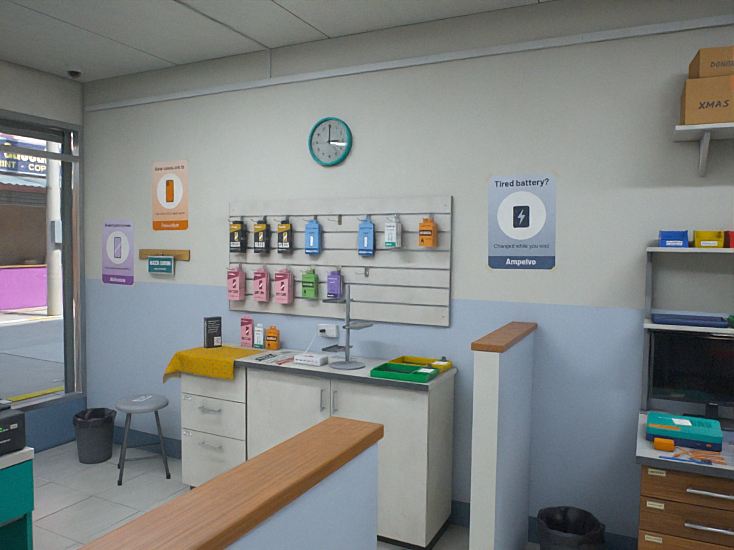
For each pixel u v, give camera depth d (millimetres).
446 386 2949
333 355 3361
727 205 2493
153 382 4102
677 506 2029
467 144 3006
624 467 2723
